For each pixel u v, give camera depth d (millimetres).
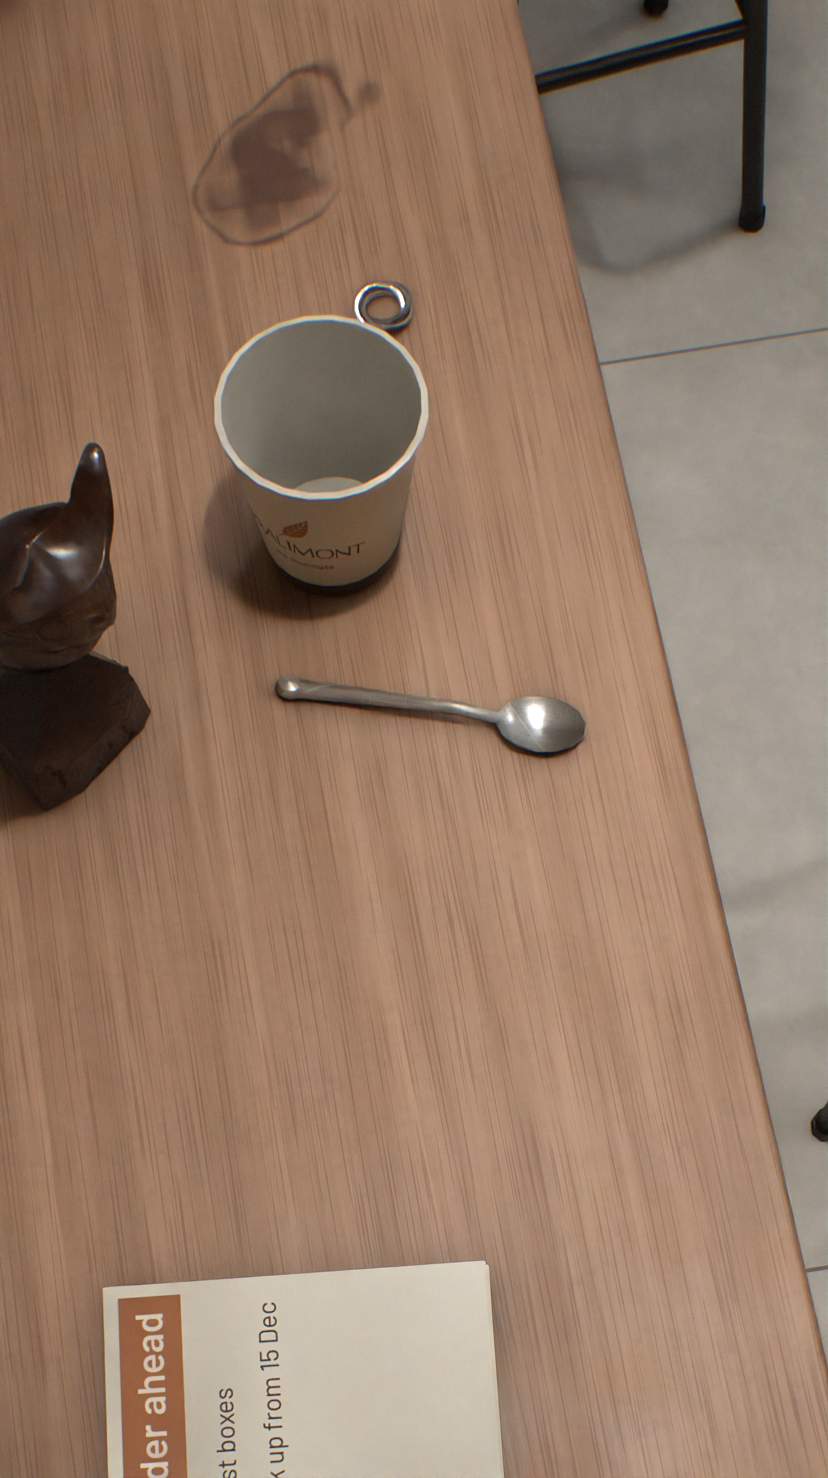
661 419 2124
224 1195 880
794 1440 849
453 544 964
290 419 932
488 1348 848
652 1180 879
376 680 945
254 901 916
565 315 997
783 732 2026
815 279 2168
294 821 926
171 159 1024
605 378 2138
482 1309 853
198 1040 899
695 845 921
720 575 2074
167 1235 875
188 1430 841
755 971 1959
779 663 2046
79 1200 880
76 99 1035
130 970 908
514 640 950
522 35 1046
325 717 940
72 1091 893
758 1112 887
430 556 962
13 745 895
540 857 920
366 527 902
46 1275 871
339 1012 902
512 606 955
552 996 903
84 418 984
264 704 942
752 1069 893
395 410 913
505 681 944
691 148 2214
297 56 1040
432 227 1012
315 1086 892
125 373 991
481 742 936
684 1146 883
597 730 937
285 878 919
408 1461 836
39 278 1006
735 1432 850
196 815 928
